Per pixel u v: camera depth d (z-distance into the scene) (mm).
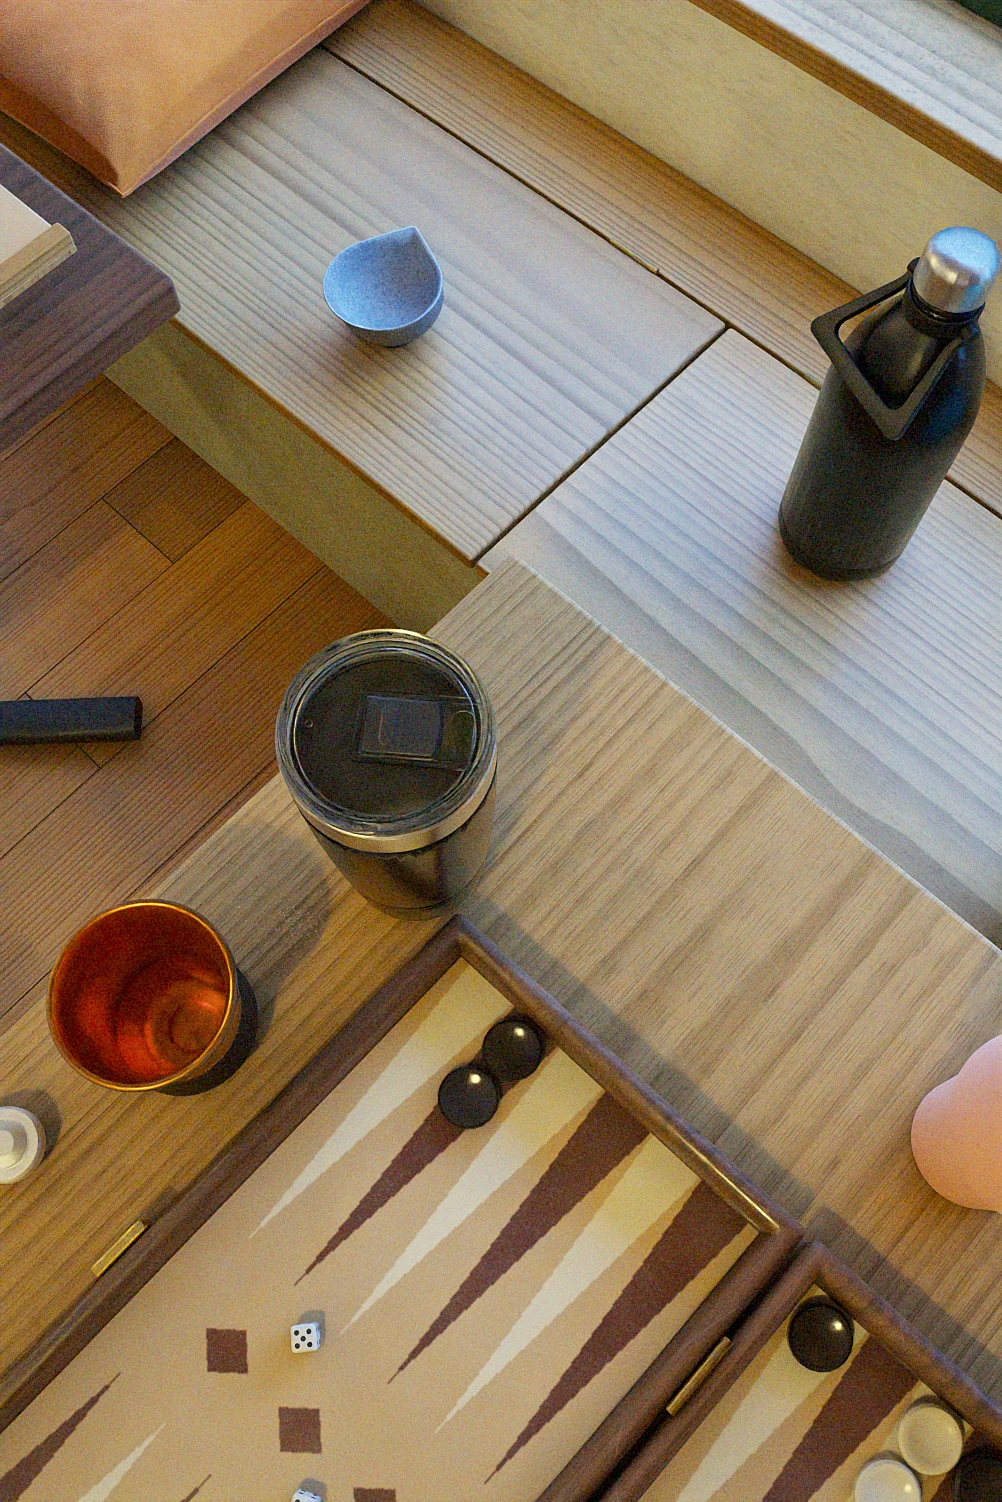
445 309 1194
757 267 1211
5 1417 535
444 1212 581
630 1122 596
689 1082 609
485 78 1309
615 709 681
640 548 1096
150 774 1470
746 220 1234
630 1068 584
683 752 672
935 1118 555
